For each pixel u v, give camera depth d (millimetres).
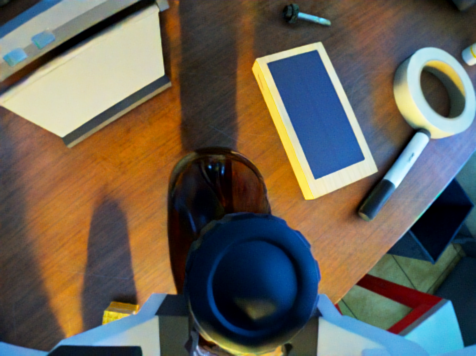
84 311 241
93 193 256
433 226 976
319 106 278
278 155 286
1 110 253
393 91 317
